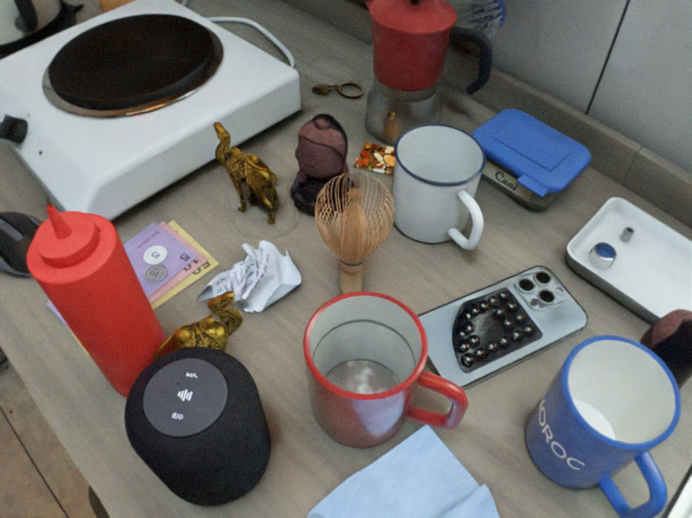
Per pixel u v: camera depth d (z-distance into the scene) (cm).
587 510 37.5
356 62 71.9
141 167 50.4
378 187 57.2
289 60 67.5
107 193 49.2
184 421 30.2
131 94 53.3
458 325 44.3
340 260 45.3
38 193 56.2
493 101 64.9
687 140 52.2
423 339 35.2
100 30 61.5
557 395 34.2
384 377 43.3
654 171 54.3
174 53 58.0
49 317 46.7
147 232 52.6
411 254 51.8
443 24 50.6
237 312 39.9
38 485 120.3
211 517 37.0
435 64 53.8
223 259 51.1
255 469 35.1
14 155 60.0
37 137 52.7
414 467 39.4
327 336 39.3
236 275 47.8
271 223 53.7
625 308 48.4
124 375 38.9
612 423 40.5
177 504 37.4
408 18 50.4
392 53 52.5
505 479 39.0
